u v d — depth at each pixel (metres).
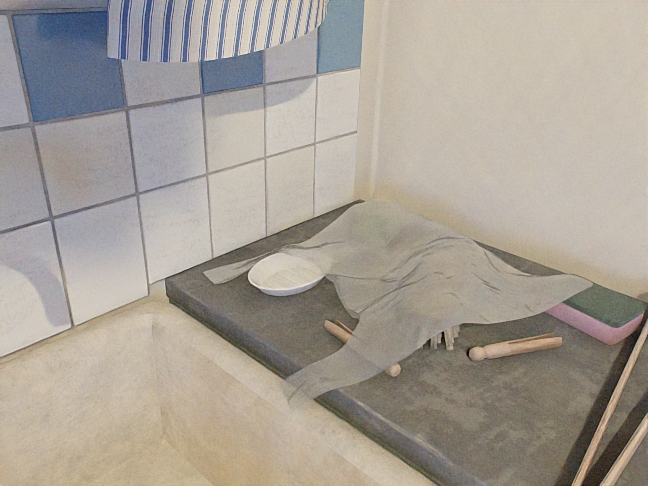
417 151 0.961
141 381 0.733
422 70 0.907
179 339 0.689
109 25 0.524
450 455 0.509
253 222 0.849
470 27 0.832
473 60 0.844
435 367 0.616
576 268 0.835
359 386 0.586
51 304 0.656
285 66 0.794
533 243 0.869
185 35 0.550
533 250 0.872
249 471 0.650
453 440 0.525
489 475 0.491
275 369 0.657
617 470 0.474
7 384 0.612
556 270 0.815
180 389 0.712
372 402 0.566
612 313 0.661
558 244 0.842
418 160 0.965
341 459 0.533
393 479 0.504
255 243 0.866
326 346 0.644
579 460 0.509
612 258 0.795
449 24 0.853
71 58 0.585
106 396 0.701
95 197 0.652
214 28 0.564
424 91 0.916
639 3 0.683
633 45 0.700
